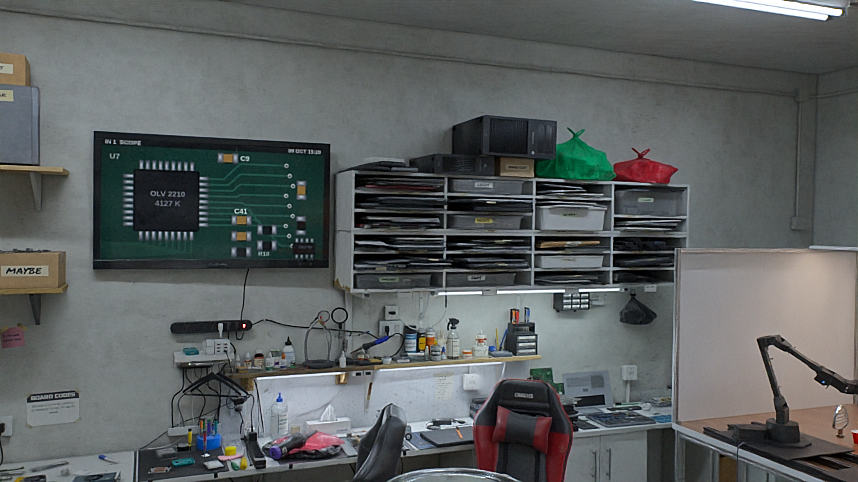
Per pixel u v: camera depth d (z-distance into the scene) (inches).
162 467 126.30
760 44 167.58
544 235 153.42
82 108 131.95
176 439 139.34
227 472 125.39
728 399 142.71
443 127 158.56
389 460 108.88
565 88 169.94
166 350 138.25
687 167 183.91
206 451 135.94
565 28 155.53
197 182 137.34
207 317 140.89
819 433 132.64
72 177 131.60
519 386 139.92
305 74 146.91
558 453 134.47
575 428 151.84
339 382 150.42
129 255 133.67
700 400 140.01
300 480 148.53
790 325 148.60
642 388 180.29
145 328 136.76
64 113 130.90
